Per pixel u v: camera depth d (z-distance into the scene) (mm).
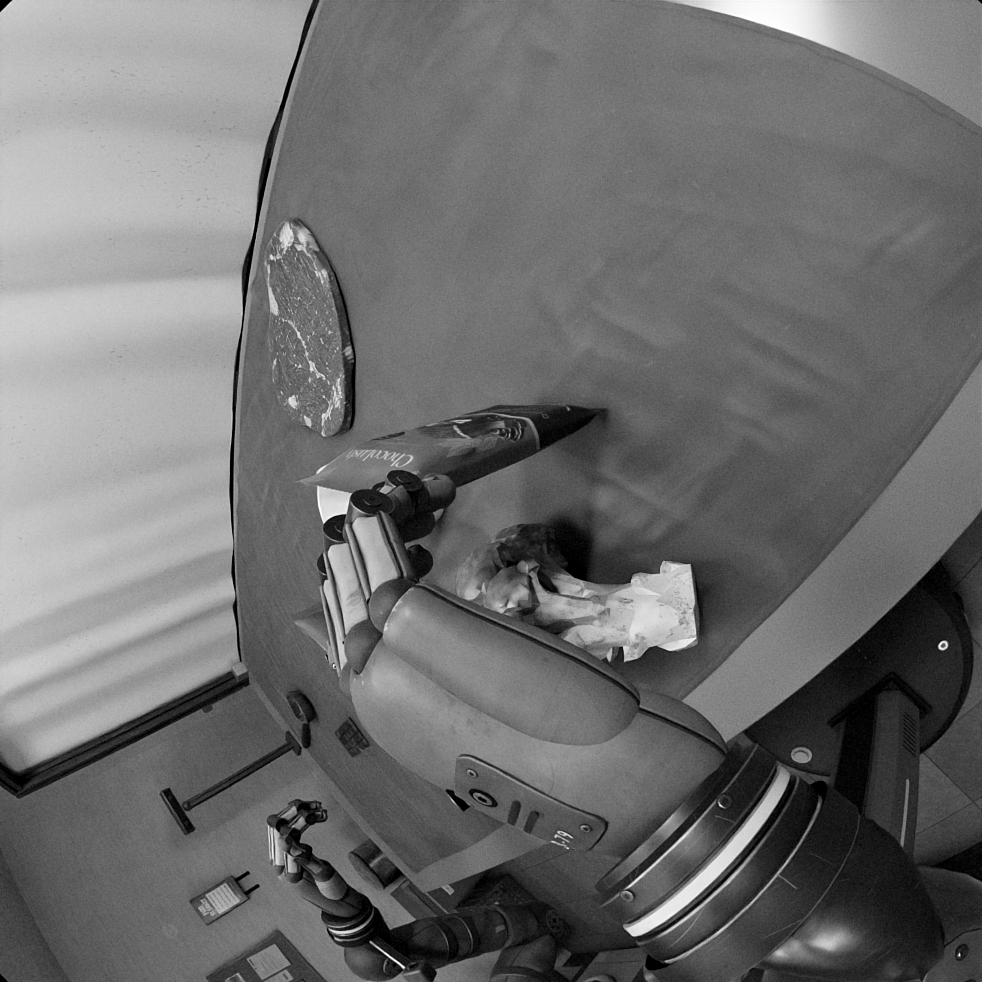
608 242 300
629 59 240
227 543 937
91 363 513
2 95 215
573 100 276
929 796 827
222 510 888
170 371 630
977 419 185
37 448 505
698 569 328
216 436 770
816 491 262
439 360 428
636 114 255
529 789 101
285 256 511
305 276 497
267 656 1036
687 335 288
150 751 2386
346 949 385
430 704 112
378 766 811
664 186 263
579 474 371
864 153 180
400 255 422
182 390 667
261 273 592
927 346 195
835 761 651
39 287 402
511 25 276
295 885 350
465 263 379
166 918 1662
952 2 96
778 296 244
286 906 2031
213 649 1136
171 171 446
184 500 802
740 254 250
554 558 390
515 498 418
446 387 432
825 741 782
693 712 105
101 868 1684
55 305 431
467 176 351
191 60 353
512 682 103
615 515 360
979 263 159
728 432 289
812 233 218
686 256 271
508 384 389
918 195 170
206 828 2196
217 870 2029
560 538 400
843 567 261
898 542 233
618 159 274
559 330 345
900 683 657
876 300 207
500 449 260
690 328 285
